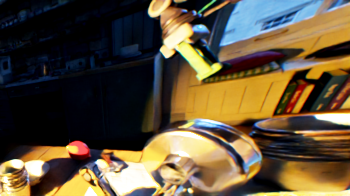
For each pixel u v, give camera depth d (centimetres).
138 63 201.3
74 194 62.3
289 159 48.2
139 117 222.5
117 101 227.8
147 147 51.2
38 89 276.6
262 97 222.2
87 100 245.6
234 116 233.6
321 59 212.3
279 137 48.0
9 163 63.3
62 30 295.4
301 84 215.7
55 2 285.9
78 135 272.3
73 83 246.4
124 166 69.3
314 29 229.2
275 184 51.8
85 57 251.9
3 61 346.3
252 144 42.8
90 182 43.9
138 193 56.8
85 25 254.8
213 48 251.7
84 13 271.6
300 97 219.1
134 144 243.7
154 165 51.7
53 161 83.6
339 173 48.2
